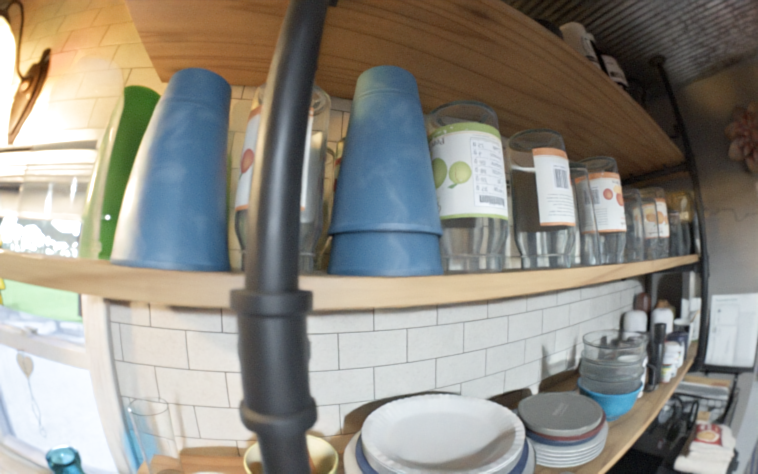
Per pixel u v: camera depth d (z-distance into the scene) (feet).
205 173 0.520
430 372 1.638
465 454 0.929
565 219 0.906
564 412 1.206
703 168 2.272
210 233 0.519
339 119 1.612
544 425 1.121
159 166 0.446
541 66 1.225
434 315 1.695
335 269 0.639
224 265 0.552
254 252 0.380
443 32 1.072
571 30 1.541
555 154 0.937
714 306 2.028
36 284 0.265
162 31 0.824
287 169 0.407
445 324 1.721
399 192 0.630
